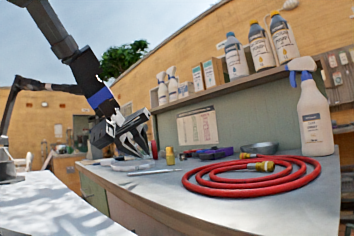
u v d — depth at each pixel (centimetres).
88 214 27.8
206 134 92.1
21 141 432.0
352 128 93.5
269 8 184.9
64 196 37.8
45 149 482.4
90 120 70.7
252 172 35.7
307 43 154.9
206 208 20.7
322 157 34.4
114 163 68.2
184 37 306.5
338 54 129.1
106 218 26.5
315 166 26.5
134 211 34.0
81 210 29.5
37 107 483.9
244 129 75.6
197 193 27.3
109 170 57.2
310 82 39.6
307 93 39.7
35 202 30.9
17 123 430.9
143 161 66.1
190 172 40.6
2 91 404.5
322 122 35.9
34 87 57.0
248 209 18.3
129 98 471.2
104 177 45.2
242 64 69.3
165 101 108.8
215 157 61.7
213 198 24.0
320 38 143.1
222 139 84.6
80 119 828.1
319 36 143.6
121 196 35.2
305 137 39.5
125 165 57.5
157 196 27.5
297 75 57.6
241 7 215.9
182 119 106.4
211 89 76.8
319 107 36.5
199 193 27.1
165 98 109.0
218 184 27.6
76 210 29.3
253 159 46.4
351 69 120.3
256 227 13.9
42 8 21.6
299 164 31.4
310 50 153.2
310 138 38.3
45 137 489.1
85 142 825.0
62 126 534.6
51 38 26.4
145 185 35.3
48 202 32.1
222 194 23.6
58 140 517.4
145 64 409.5
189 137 101.7
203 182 30.6
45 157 477.6
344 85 127.0
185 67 304.1
